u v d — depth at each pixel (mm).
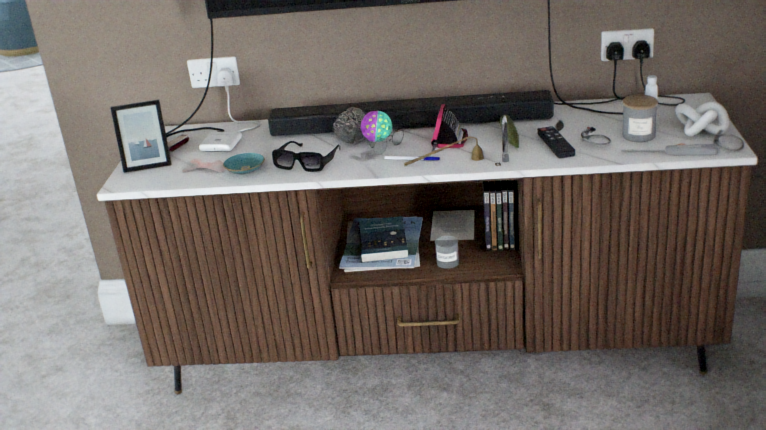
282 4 2454
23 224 3857
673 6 2515
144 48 2660
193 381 2802
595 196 2293
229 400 2706
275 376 2789
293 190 2334
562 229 2347
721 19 2524
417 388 2679
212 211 2376
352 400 2657
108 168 2855
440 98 2572
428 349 2546
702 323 2455
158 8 2601
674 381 2598
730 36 2545
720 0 2499
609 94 2647
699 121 2305
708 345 2727
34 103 5211
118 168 2499
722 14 2517
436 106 2525
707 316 2447
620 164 2245
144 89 2722
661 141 2340
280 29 2611
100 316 3172
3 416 2729
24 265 3541
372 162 2384
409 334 2525
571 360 2727
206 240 2418
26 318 3202
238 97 2717
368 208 2834
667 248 2354
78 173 2869
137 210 2387
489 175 2276
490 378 2688
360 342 2548
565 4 2530
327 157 2359
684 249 2353
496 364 2744
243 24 2610
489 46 2600
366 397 2663
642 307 2443
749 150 2249
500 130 2492
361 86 2679
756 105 2636
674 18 2530
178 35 2636
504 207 2499
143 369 2879
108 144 2815
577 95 2654
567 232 2346
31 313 3228
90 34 2649
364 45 2619
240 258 2440
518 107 2505
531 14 2549
